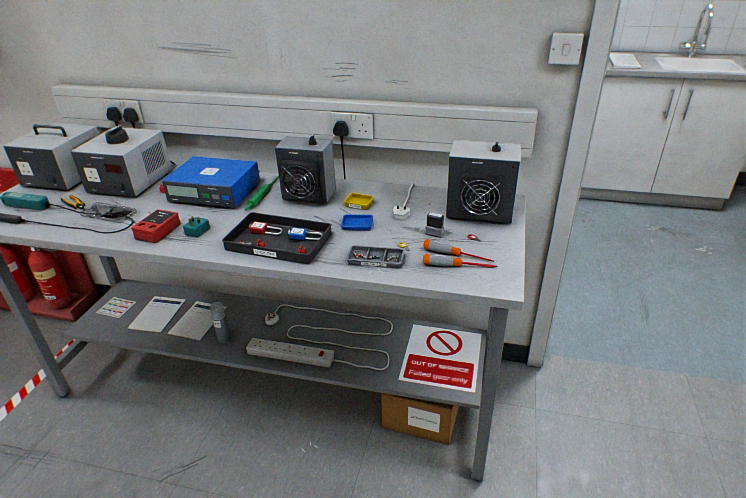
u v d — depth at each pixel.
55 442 1.987
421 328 2.080
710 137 3.041
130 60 1.918
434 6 1.575
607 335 2.391
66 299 2.600
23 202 1.736
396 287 1.355
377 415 2.052
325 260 1.454
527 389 2.141
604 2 1.453
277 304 2.228
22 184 1.880
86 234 1.604
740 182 3.558
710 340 2.347
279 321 2.137
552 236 1.885
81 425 2.049
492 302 1.307
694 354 2.279
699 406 2.048
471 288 1.332
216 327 1.993
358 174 1.952
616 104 3.065
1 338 2.480
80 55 1.957
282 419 2.048
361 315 2.155
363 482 1.817
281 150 1.645
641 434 1.949
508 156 1.495
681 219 3.222
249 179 1.777
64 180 1.827
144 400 2.145
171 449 1.948
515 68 1.616
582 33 1.511
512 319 2.151
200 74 1.882
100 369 2.296
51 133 1.888
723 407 2.041
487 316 2.174
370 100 1.774
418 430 1.940
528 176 1.797
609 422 1.997
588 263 2.862
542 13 1.516
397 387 1.831
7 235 1.611
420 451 1.913
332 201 1.740
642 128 3.104
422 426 1.919
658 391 2.115
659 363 2.241
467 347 1.985
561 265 1.942
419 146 1.780
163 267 2.476
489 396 1.563
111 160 1.722
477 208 1.563
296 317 2.155
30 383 2.238
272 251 1.452
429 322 2.109
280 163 1.643
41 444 1.981
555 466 1.849
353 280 1.376
